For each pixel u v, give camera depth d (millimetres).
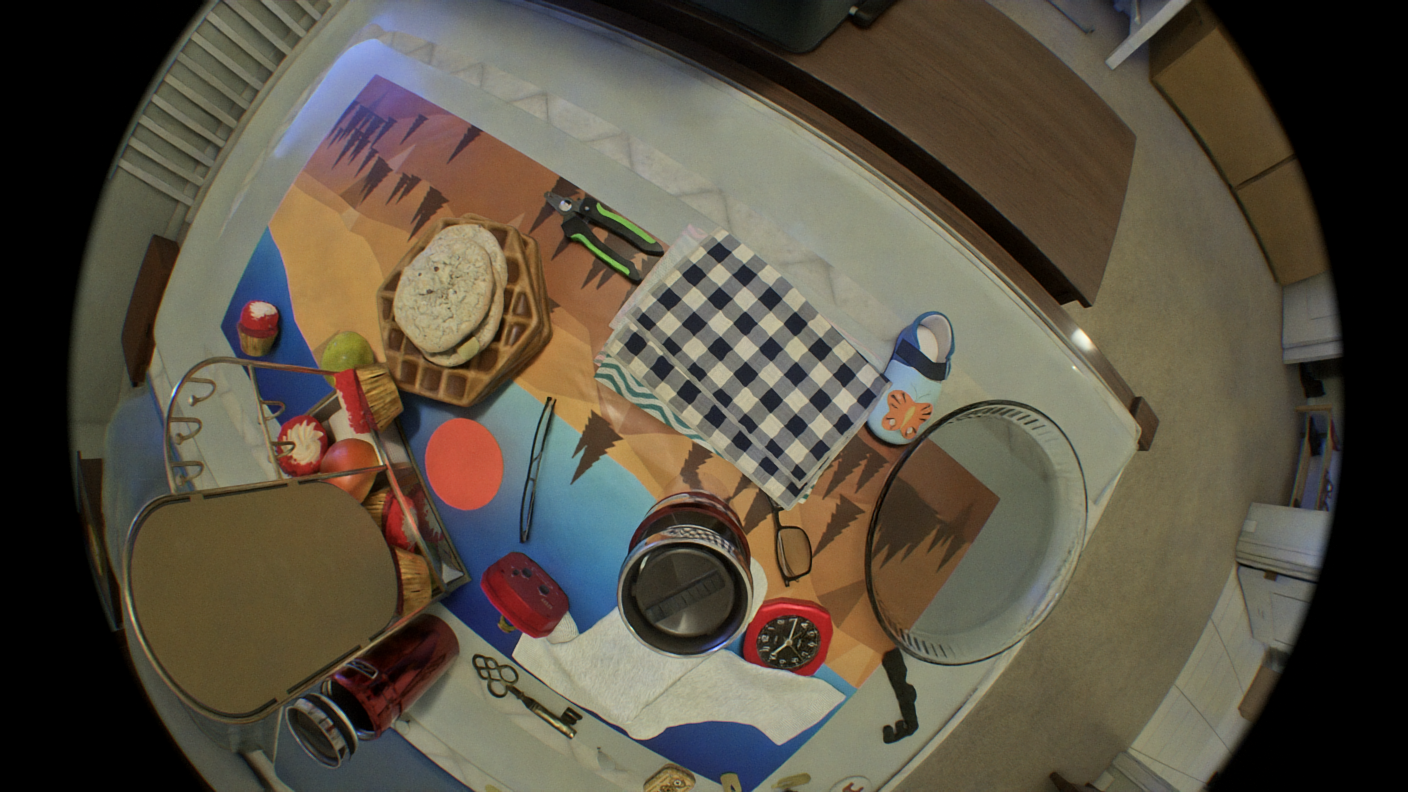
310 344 475
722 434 466
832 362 466
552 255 477
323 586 256
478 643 466
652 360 468
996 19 556
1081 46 1047
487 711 463
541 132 486
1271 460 990
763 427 463
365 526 338
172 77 490
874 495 468
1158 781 644
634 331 469
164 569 117
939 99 547
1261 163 703
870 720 462
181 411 476
